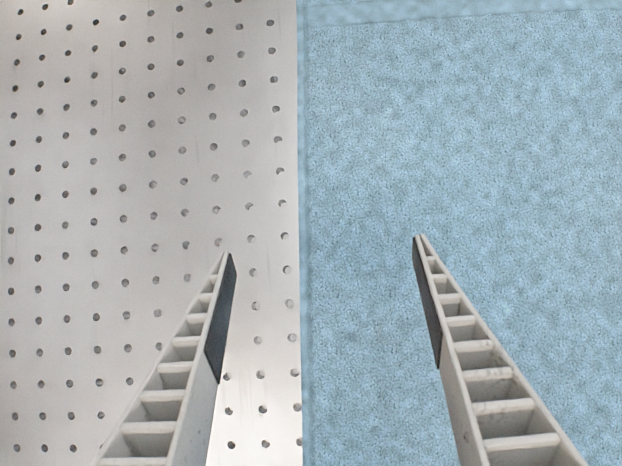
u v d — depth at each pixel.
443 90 0.342
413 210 0.333
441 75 0.343
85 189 0.359
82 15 0.379
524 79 0.338
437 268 0.178
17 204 0.362
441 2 0.351
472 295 0.323
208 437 0.149
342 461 0.316
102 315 0.345
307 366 0.325
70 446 0.336
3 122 0.372
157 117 0.361
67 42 0.377
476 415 0.124
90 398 0.338
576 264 0.319
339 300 0.329
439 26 0.348
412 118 0.341
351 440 0.317
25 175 0.365
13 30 0.383
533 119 0.334
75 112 0.368
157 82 0.365
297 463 0.322
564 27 0.341
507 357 0.135
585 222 0.322
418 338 0.322
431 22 0.349
